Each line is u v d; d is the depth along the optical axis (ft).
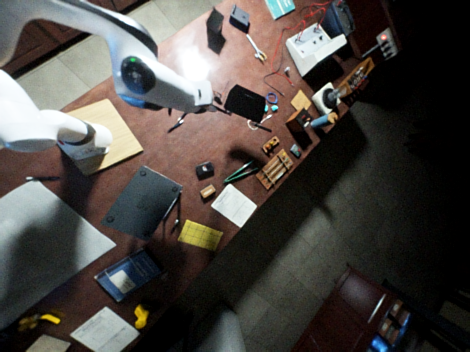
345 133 8.049
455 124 11.918
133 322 2.719
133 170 2.560
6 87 1.207
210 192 2.909
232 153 3.114
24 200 2.147
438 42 10.357
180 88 1.067
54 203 2.254
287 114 3.484
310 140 3.753
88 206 2.393
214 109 1.876
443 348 11.405
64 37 3.951
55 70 4.215
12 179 2.096
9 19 0.632
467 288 11.817
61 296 2.359
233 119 3.072
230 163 3.114
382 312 6.397
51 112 1.603
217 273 6.204
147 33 0.989
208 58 2.834
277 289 7.268
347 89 3.682
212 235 3.083
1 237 2.023
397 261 10.527
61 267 2.304
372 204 9.199
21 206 2.141
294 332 7.816
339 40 3.180
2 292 2.036
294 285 7.601
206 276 6.058
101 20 0.837
